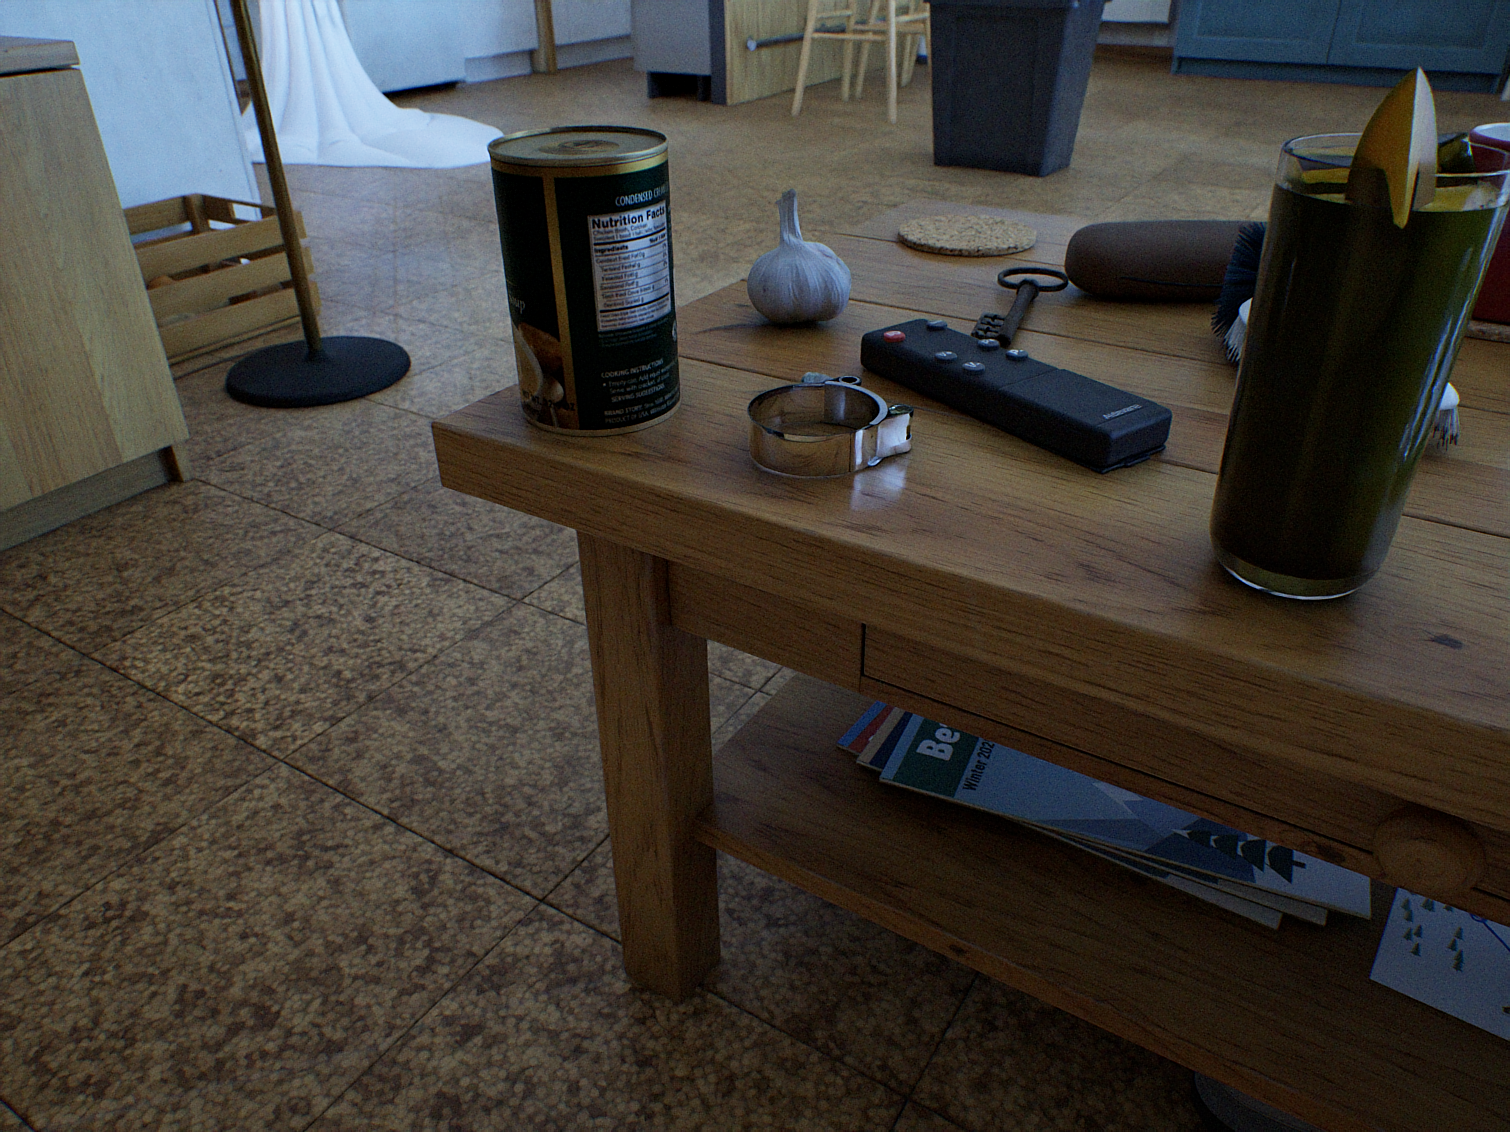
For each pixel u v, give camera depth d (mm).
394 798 922
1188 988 574
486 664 1084
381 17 4106
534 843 876
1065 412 489
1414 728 344
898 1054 712
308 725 1006
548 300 491
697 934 734
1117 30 5017
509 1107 683
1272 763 439
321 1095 693
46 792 934
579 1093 691
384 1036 728
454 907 822
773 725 762
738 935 796
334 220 2642
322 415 1622
